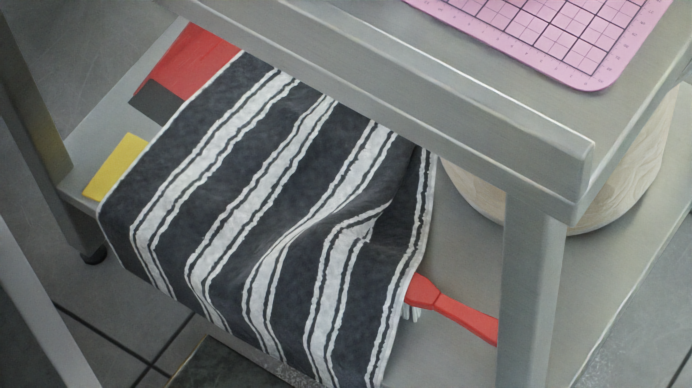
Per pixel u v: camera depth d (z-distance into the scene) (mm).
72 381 1179
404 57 943
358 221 1625
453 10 1034
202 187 1688
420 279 1566
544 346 1289
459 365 1588
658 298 1875
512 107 924
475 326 1538
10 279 1014
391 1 1042
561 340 1603
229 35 1054
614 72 1007
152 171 1702
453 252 1658
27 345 1083
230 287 1628
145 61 1793
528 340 1239
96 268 1898
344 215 1615
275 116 1739
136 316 1863
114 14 2106
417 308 1598
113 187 1692
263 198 1689
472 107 932
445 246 1662
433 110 965
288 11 972
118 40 2082
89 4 2115
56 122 2012
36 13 2107
